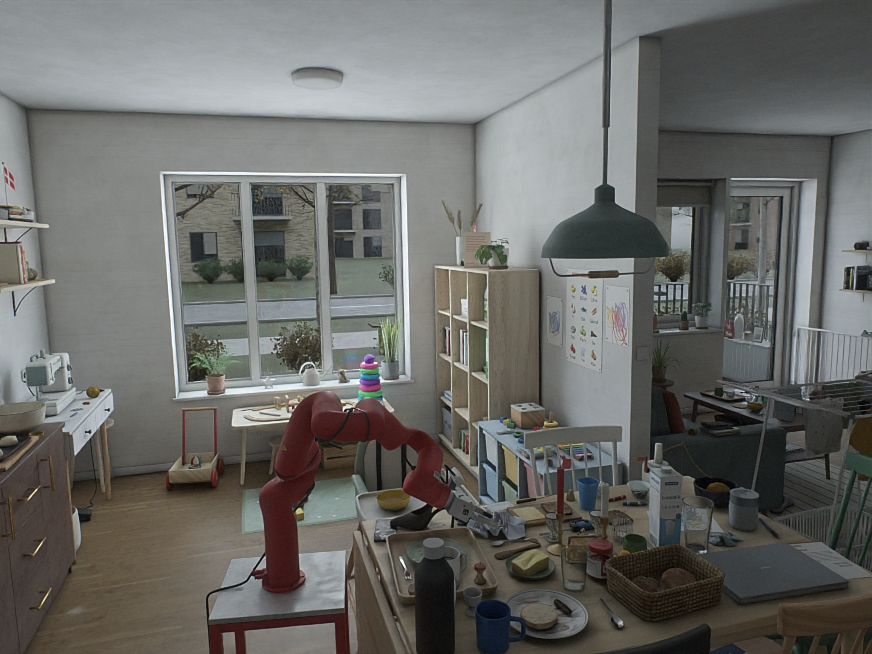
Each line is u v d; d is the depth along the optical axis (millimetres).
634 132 3005
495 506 2224
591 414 3539
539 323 4121
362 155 4860
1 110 3782
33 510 2731
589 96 3377
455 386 4822
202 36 2821
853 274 5752
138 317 4558
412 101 4207
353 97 4060
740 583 1662
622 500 2256
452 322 4753
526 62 3331
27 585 2615
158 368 4638
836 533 2284
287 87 3768
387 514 2255
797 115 4957
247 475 4609
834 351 6159
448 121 4935
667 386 5411
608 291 3297
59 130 4280
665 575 1670
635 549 1813
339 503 4068
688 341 5897
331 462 4692
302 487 1852
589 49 3123
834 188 6063
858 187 5824
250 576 1851
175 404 4701
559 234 1717
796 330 6370
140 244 4504
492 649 1418
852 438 2845
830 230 6129
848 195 5926
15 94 3815
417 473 1819
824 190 6121
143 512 4001
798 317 6376
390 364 5141
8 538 2450
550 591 1650
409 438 1861
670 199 5866
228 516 3919
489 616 1486
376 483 2707
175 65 3265
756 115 4925
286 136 4689
